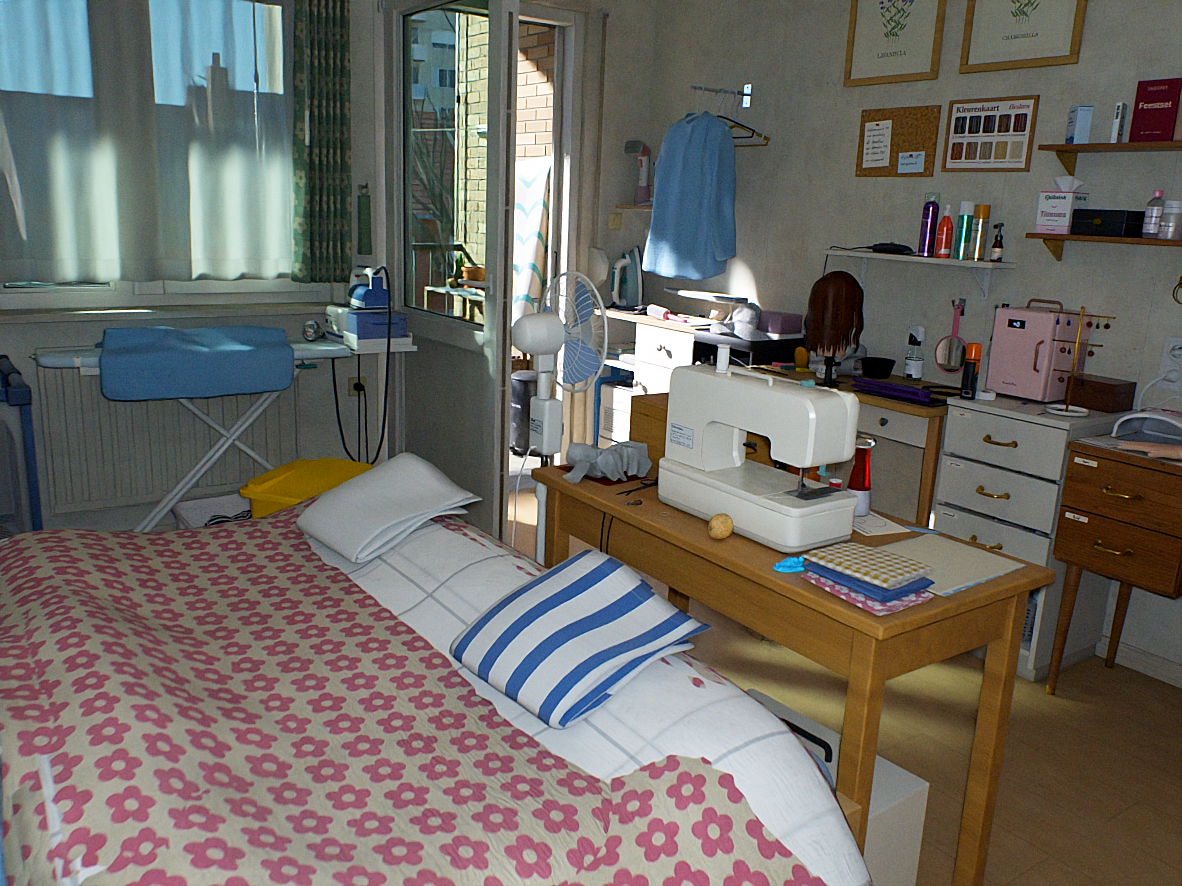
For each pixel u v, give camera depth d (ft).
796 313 13.247
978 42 10.647
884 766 6.153
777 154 13.224
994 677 5.853
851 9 11.909
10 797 3.671
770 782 4.243
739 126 13.461
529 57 17.342
